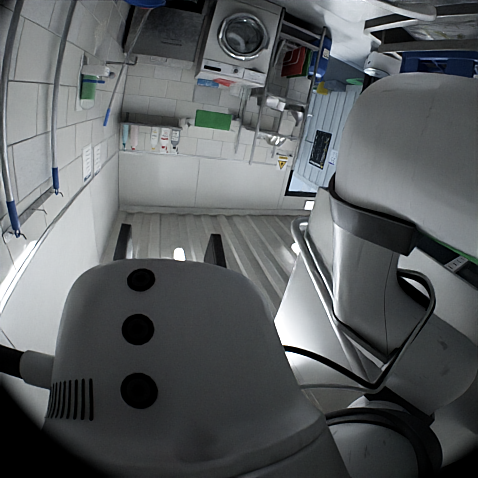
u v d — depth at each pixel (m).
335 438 0.071
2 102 0.290
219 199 2.837
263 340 0.054
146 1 0.971
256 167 2.885
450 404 0.195
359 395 0.372
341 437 0.070
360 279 0.150
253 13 1.624
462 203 0.059
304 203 3.423
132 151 2.177
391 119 0.079
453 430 0.164
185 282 0.055
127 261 0.056
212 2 1.763
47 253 0.652
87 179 1.191
